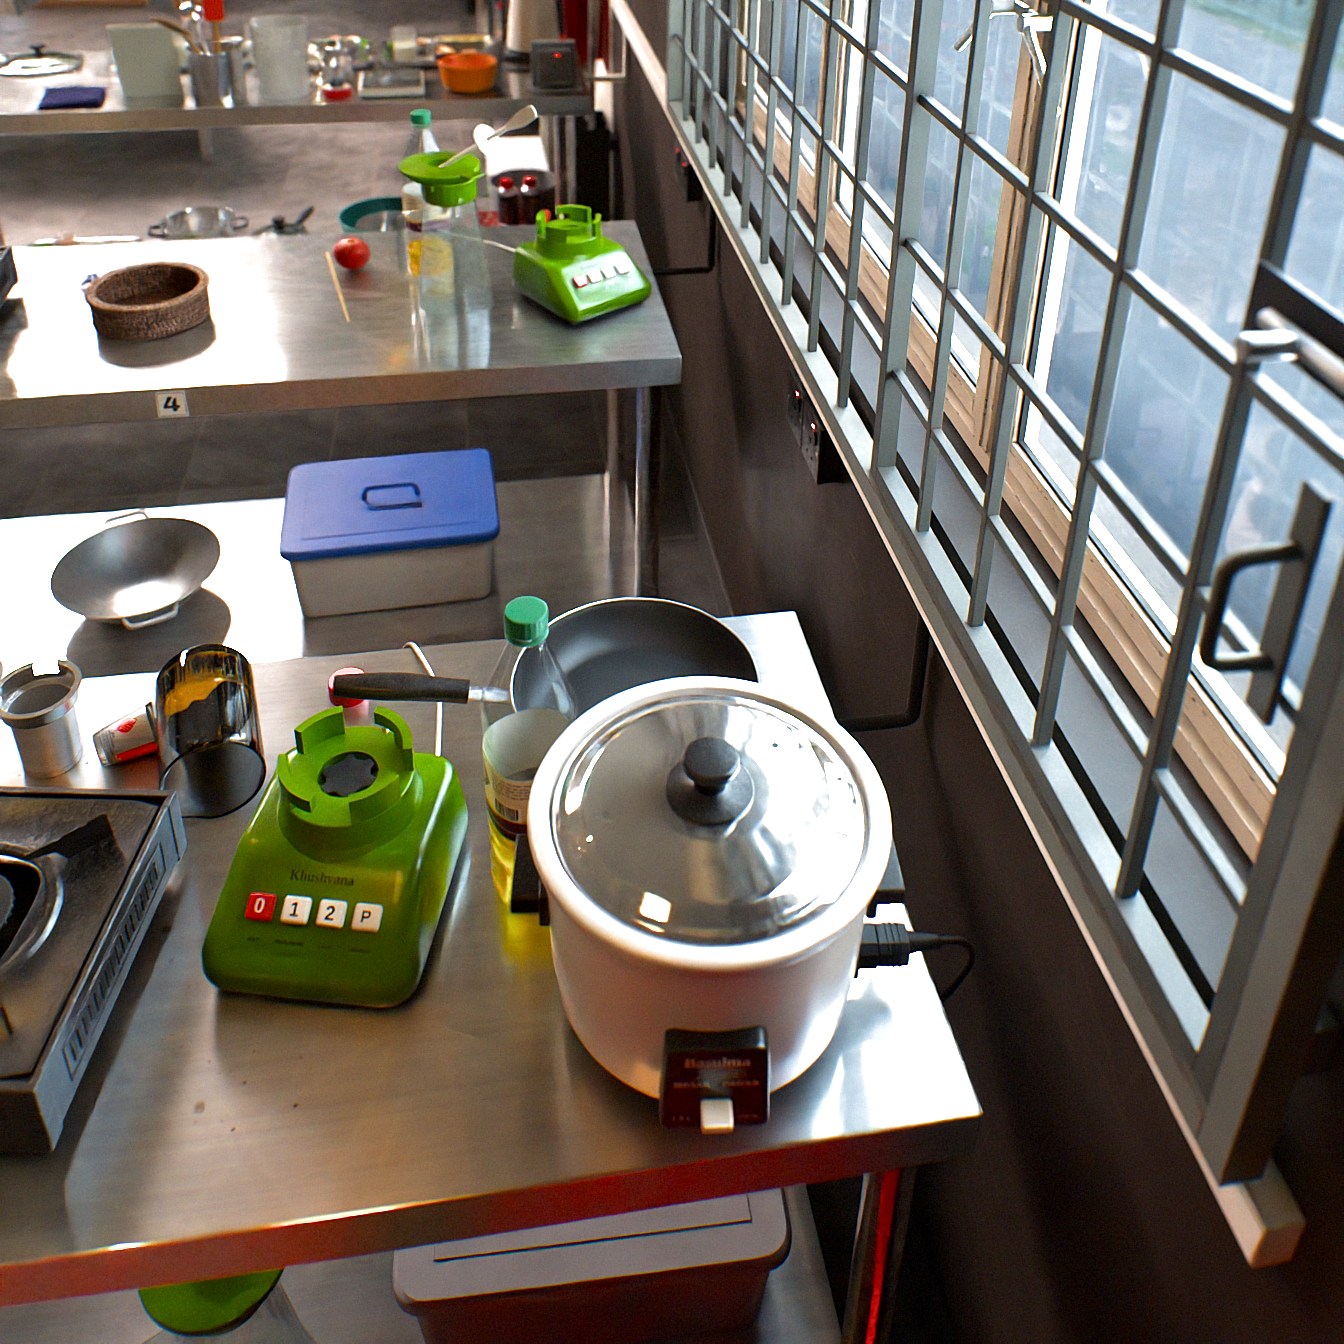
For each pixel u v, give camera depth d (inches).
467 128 222.76
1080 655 37.48
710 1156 36.70
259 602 94.29
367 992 39.80
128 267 86.55
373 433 130.63
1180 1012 32.40
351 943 40.47
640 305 88.00
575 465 125.85
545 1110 37.81
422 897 41.48
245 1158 36.37
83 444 127.79
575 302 84.22
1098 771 40.60
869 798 38.36
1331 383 24.98
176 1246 34.43
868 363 65.34
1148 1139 37.60
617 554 100.30
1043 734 40.50
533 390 80.59
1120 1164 39.45
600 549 100.85
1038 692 43.90
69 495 119.70
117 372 78.12
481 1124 37.40
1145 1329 38.20
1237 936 29.43
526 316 86.13
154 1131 37.00
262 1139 36.87
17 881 42.64
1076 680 44.37
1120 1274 39.73
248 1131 37.07
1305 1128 29.95
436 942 42.87
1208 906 36.07
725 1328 52.33
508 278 91.68
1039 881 44.59
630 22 139.81
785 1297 53.67
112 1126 37.09
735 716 40.87
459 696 50.58
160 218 182.50
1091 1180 41.54
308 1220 34.92
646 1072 36.33
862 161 56.56
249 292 88.80
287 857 41.98
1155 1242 37.41
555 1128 37.34
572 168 137.86
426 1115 37.61
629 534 102.72
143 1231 34.52
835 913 34.67
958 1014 53.47
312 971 40.06
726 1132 34.57
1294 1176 30.44
